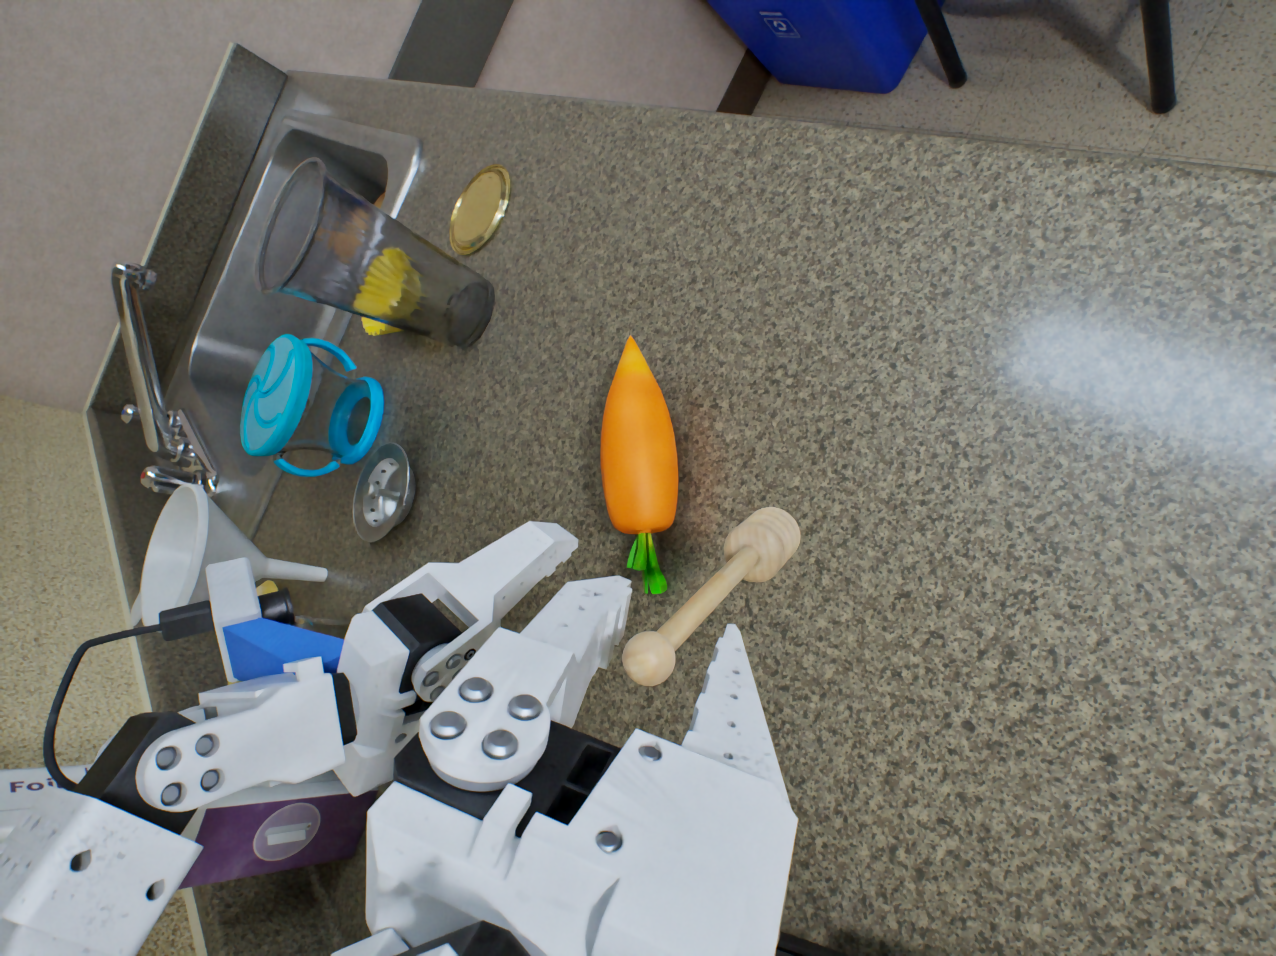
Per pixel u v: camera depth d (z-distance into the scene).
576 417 0.456
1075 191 0.287
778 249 0.380
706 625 0.355
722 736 0.143
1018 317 0.290
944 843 0.263
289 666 0.229
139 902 0.180
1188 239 0.257
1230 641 0.224
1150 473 0.248
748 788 0.123
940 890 0.261
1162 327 0.256
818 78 1.538
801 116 1.599
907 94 1.429
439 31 1.197
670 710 0.357
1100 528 0.254
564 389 0.471
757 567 0.231
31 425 1.007
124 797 0.192
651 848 0.109
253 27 1.052
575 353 0.472
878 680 0.293
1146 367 0.256
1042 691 0.254
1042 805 0.246
